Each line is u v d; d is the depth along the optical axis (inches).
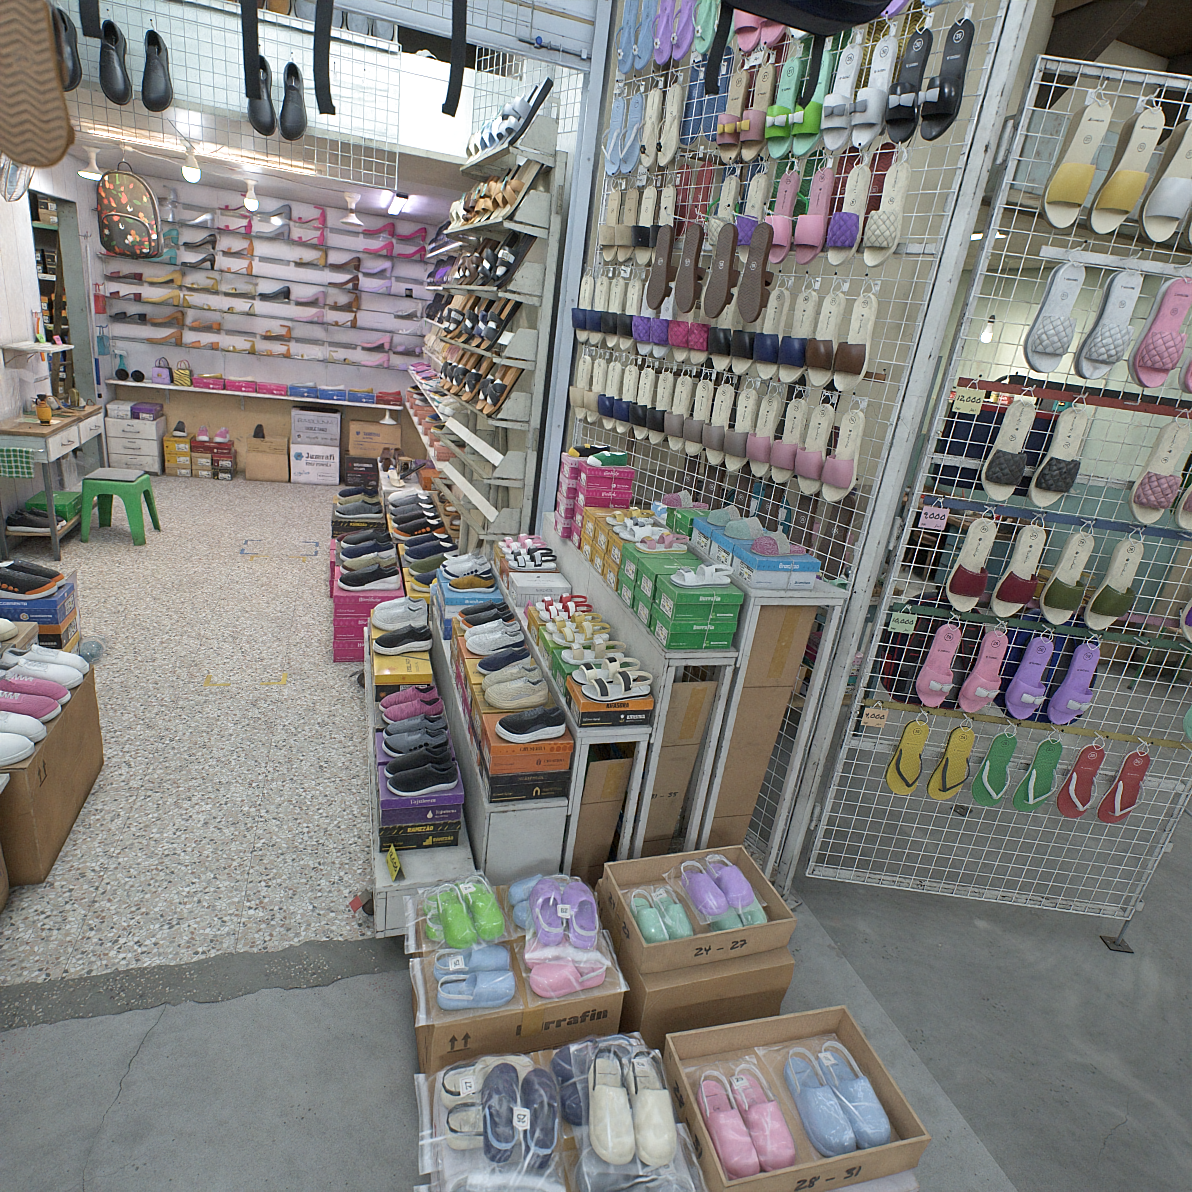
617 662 80.64
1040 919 100.40
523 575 110.36
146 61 112.97
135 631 143.53
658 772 85.67
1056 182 65.86
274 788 104.99
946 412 266.57
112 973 74.47
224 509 223.98
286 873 90.29
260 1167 60.19
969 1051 79.36
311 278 252.91
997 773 87.21
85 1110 62.46
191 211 236.07
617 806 85.19
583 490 104.56
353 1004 74.98
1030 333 70.46
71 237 212.56
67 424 172.83
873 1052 63.82
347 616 139.81
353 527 183.36
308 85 125.38
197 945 79.07
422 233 255.40
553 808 79.46
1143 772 86.30
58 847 88.06
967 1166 67.81
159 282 237.61
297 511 231.96
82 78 116.47
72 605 120.02
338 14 124.02
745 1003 72.37
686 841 88.46
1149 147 64.45
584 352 117.05
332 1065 68.84
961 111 122.92
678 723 82.76
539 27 102.00
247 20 42.35
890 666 86.30
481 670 88.52
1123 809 88.13
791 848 93.72
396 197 190.10
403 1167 61.58
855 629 82.91
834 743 138.43
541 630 92.25
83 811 95.68
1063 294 68.36
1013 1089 75.80
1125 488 76.94
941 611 81.94
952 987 87.30
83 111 137.00
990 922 98.56
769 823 112.59
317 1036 71.29
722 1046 65.05
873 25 75.16
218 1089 65.48
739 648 79.53
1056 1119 73.32
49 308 278.94
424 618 113.84
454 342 141.60
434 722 88.49
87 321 220.96
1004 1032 82.26
